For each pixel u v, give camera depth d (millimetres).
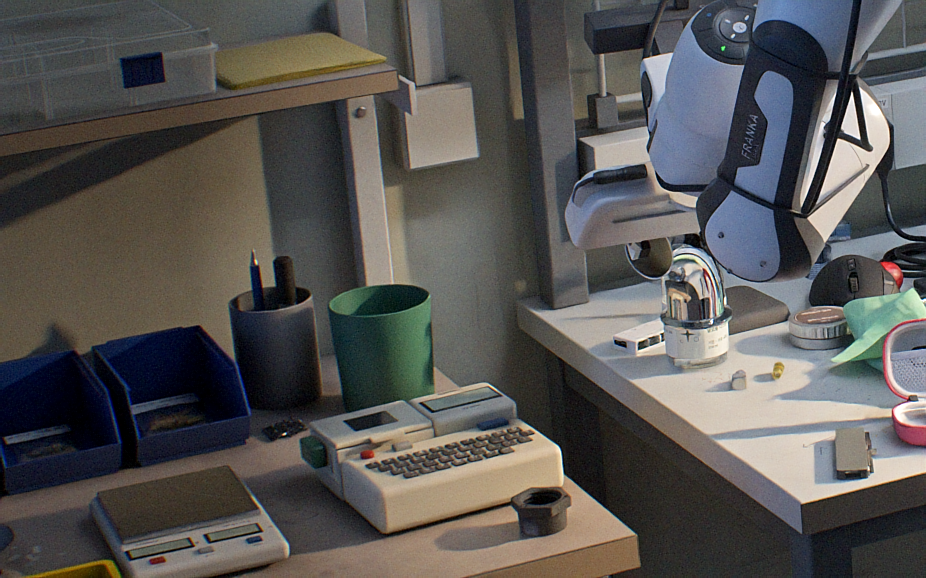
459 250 2639
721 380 2401
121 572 2091
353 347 2379
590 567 2102
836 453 2187
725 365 2441
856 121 1977
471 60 2600
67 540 2161
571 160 2599
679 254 2200
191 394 2457
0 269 2420
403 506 2129
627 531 2123
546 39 2557
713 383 2395
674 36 2141
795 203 1899
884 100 2731
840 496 2127
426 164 2560
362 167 2528
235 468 2303
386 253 2559
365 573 2067
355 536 2141
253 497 2179
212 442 2339
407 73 2560
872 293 2539
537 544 2107
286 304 2454
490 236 2652
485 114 2620
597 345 2515
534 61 2557
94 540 2159
